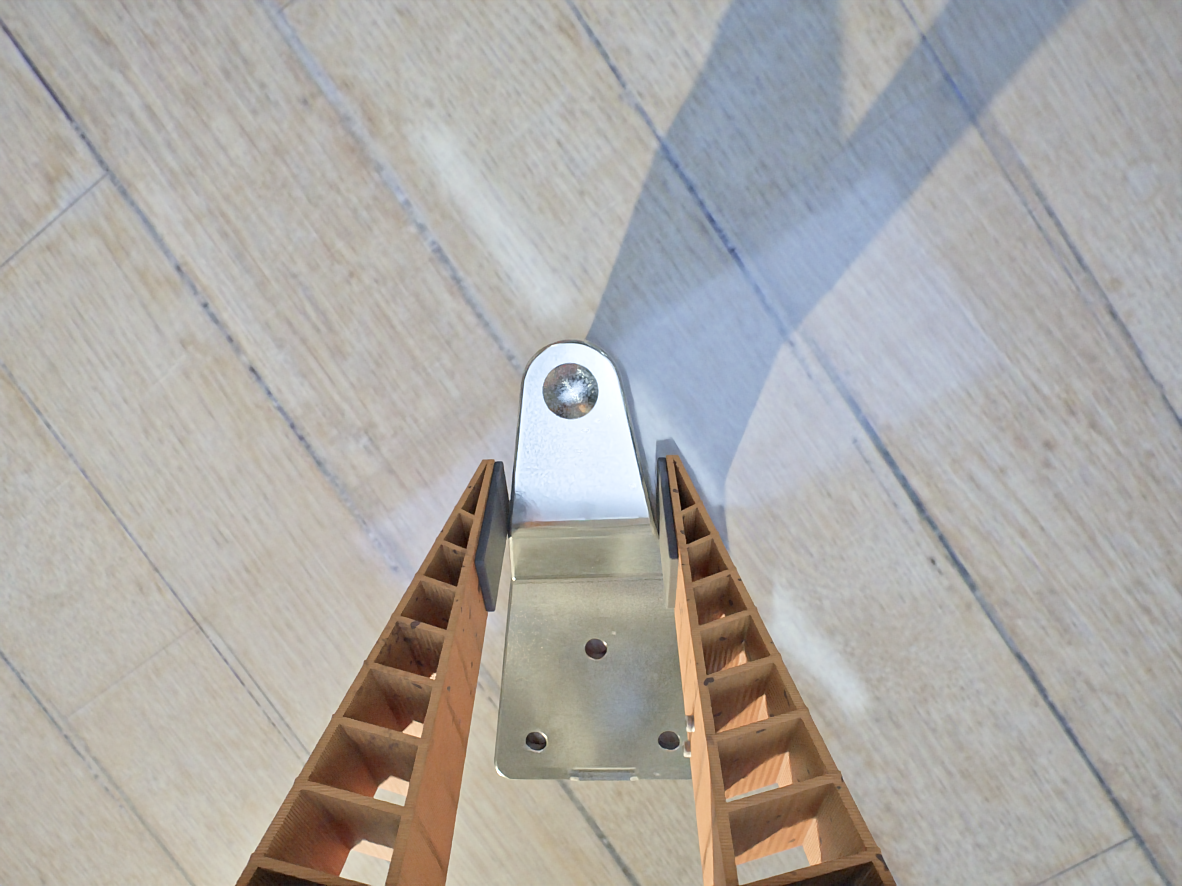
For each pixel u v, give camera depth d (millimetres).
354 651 180
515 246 162
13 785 196
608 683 170
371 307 167
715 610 123
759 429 163
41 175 170
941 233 153
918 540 163
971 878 174
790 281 157
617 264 160
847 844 84
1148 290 151
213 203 167
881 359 158
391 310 167
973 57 148
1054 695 165
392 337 168
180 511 179
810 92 151
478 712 180
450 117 159
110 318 174
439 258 164
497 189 160
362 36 158
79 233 171
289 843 86
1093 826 169
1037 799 169
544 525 147
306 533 177
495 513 138
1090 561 160
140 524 181
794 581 167
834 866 78
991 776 170
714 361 162
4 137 169
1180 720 164
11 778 196
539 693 172
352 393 171
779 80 152
